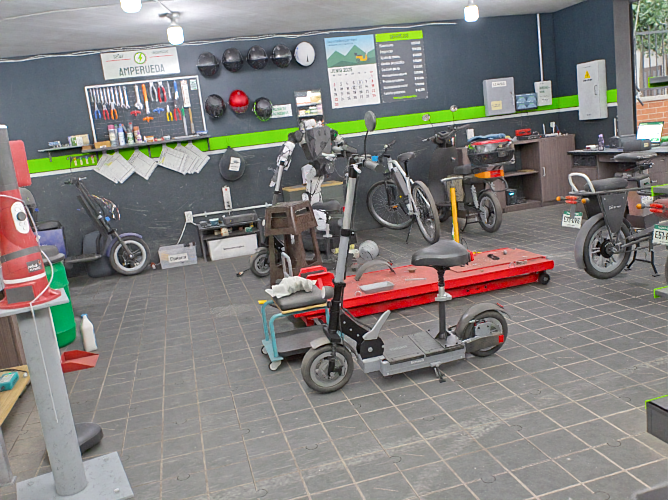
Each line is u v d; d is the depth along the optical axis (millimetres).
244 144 6991
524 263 4171
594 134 7344
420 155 7551
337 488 2092
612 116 6991
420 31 7313
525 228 6371
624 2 6716
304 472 2219
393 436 2402
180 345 3875
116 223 6765
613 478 1949
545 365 2891
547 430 2299
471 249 5667
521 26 7636
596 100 7053
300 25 6594
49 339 2141
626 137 6102
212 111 6663
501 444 2245
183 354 3694
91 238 6456
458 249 2794
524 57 7709
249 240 6797
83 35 5694
